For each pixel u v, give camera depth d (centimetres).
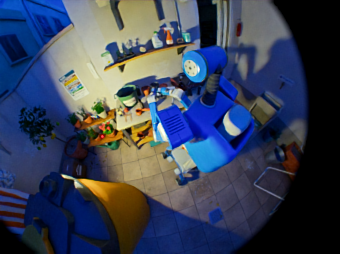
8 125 56.9
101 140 145.1
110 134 135.0
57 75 91.5
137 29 78.6
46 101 110.3
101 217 26.8
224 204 48.5
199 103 36.1
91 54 88.0
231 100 30.0
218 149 21.7
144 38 86.8
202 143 28.7
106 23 68.4
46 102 111.4
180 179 95.1
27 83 79.7
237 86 132.1
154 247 37.6
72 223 19.0
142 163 139.2
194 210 62.6
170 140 31.1
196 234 36.2
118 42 85.7
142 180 118.8
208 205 59.0
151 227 62.1
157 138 59.5
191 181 93.7
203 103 34.8
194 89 101.8
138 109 103.7
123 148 169.9
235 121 19.7
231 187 58.8
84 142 136.5
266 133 59.2
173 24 76.5
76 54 82.9
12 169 41.8
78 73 99.0
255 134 80.1
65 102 121.7
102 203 39.9
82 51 82.7
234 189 54.3
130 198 68.0
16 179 40.5
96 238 15.9
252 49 63.6
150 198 95.4
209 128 27.1
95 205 32.4
